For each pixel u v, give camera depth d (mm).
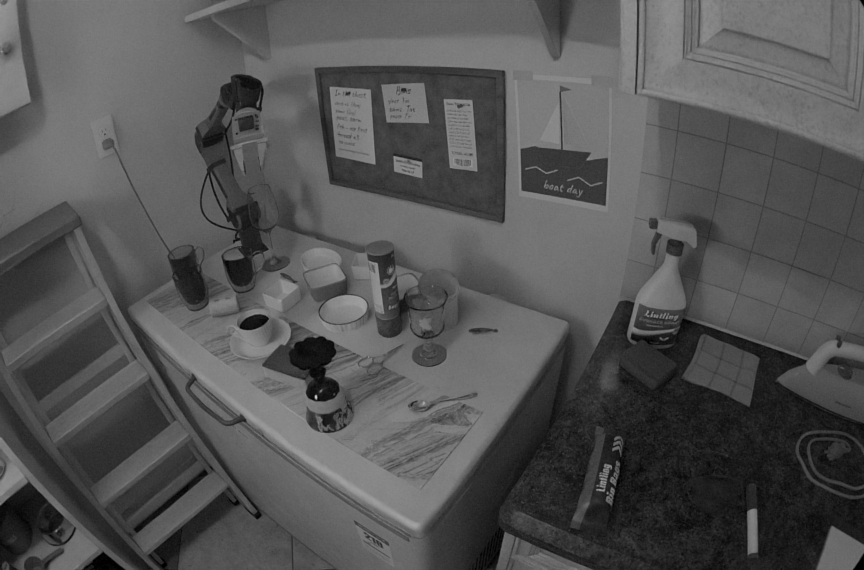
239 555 1339
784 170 621
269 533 1428
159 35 1063
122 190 1143
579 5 723
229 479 1373
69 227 900
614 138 826
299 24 1139
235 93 1023
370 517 727
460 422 805
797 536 428
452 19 892
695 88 415
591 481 562
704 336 820
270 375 918
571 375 1189
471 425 797
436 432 790
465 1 851
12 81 665
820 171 569
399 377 913
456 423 804
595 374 797
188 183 1334
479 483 802
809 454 537
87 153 1010
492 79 909
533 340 980
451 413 825
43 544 854
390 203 1281
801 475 515
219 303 1092
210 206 1432
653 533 514
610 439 611
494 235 1125
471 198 1100
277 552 1362
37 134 857
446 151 1075
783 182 632
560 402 1261
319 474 753
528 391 876
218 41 1238
